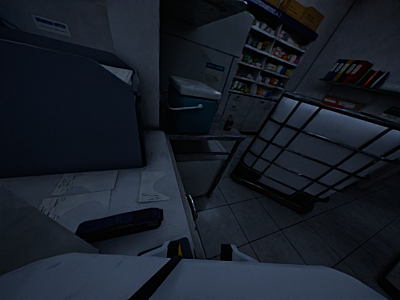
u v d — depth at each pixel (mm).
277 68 2372
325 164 1093
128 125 278
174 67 870
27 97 196
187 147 1039
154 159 423
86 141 273
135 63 402
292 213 1479
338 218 1577
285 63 2465
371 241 1410
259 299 60
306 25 1987
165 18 698
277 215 1409
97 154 303
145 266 78
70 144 267
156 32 368
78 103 222
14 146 237
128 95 238
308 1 1952
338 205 1774
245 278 73
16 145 237
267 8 1682
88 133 263
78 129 252
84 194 281
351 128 933
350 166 1048
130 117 268
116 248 221
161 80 900
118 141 297
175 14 619
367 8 2033
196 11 512
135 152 335
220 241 1068
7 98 190
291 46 2138
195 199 1340
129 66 383
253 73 2416
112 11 319
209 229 1126
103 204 274
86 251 179
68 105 220
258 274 77
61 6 1335
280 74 2444
